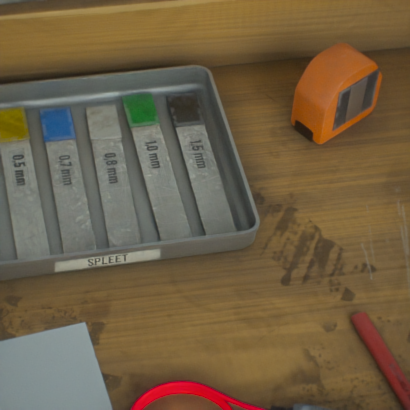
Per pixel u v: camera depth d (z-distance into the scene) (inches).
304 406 30.49
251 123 39.05
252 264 34.77
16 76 39.36
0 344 32.28
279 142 38.48
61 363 31.94
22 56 38.78
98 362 32.06
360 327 32.99
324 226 35.97
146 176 36.79
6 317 32.97
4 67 38.97
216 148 38.09
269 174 37.43
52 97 39.09
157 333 32.84
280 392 31.66
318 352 32.65
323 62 37.38
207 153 37.60
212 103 39.15
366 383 32.01
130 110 38.77
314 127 38.08
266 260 34.90
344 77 36.94
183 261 34.72
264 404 31.37
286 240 35.50
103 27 38.59
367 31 41.22
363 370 32.30
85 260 33.79
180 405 31.22
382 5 40.46
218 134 38.44
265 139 38.55
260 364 32.27
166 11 38.65
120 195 36.18
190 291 33.94
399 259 35.19
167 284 34.08
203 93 39.85
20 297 33.49
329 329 33.23
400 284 34.51
